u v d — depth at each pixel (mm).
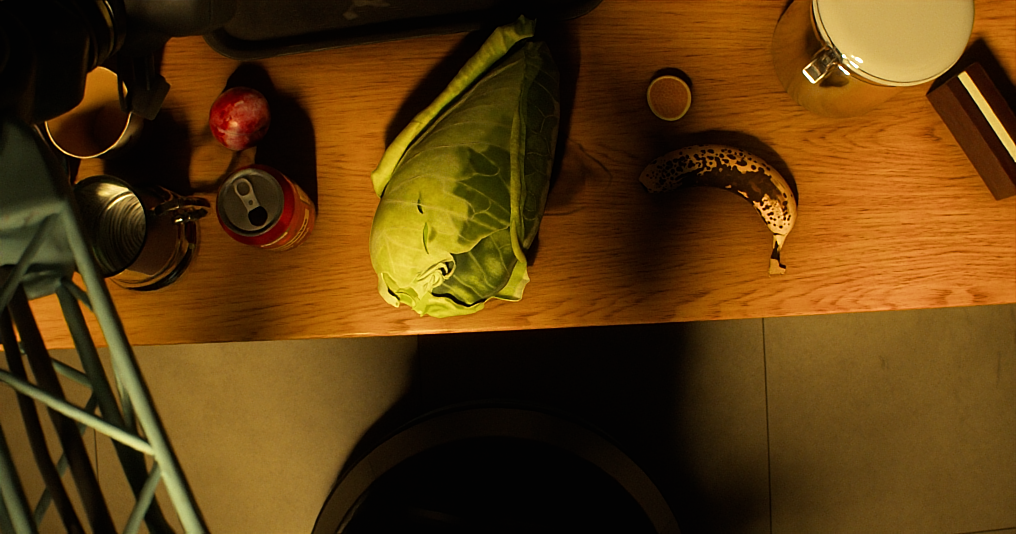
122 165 987
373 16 991
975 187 993
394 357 1929
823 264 988
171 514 1913
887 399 1932
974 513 1925
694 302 986
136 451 447
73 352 1924
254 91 949
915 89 996
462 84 922
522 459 1623
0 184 439
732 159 951
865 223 990
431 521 1616
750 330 1936
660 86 978
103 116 983
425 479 1620
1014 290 989
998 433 1931
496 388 1928
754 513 1922
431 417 1715
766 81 995
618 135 992
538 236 987
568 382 1929
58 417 435
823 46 822
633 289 986
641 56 995
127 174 987
